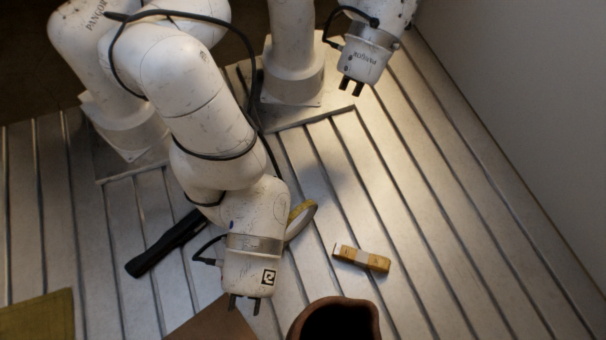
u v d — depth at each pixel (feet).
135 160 2.551
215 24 1.589
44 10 7.700
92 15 1.880
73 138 2.699
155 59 1.247
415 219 2.405
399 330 2.111
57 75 6.931
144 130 2.444
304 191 2.495
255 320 2.143
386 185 2.508
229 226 1.783
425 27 3.029
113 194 2.501
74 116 2.785
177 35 1.295
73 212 2.473
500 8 2.263
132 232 2.383
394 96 2.834
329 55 3.022
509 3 2.190
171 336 2.097
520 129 2.403
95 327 2.135
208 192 1.772
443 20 2.793
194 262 2.294
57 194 2.505
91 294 2.216
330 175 2.546
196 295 2.208
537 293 2.191
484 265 2.266
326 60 2.931
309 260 2.291
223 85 1.414
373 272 2.255
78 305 2.190
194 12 1.524
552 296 2.183
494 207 2.430
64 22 1.840
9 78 6.912
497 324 2.119
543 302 2.169
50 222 2.418
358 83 2.043
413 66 3.013
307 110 2.722
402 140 2.694
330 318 2.044
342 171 2.558
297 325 1.590
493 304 2.205
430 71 2.937
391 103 2.805
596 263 2.166
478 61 2.576
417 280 2.231
